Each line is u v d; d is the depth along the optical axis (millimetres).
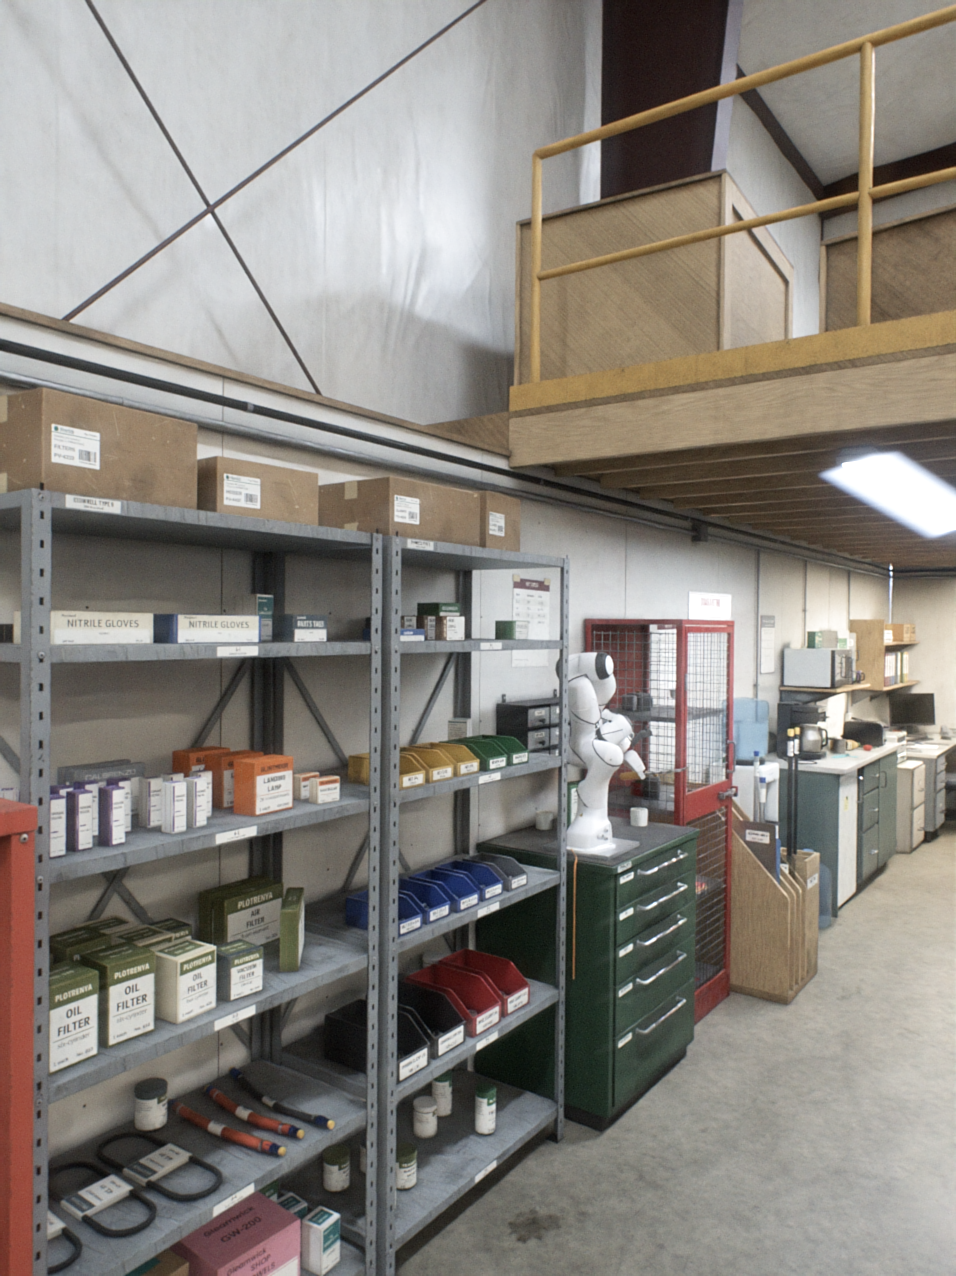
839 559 7733
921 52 7699
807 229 9639
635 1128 3233
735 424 3117
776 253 4503
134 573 2298
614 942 3201
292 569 2729
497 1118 3066
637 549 4608
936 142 9081
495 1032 2826
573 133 5657
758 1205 2808
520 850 3392
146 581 2327
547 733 3663
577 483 4108
